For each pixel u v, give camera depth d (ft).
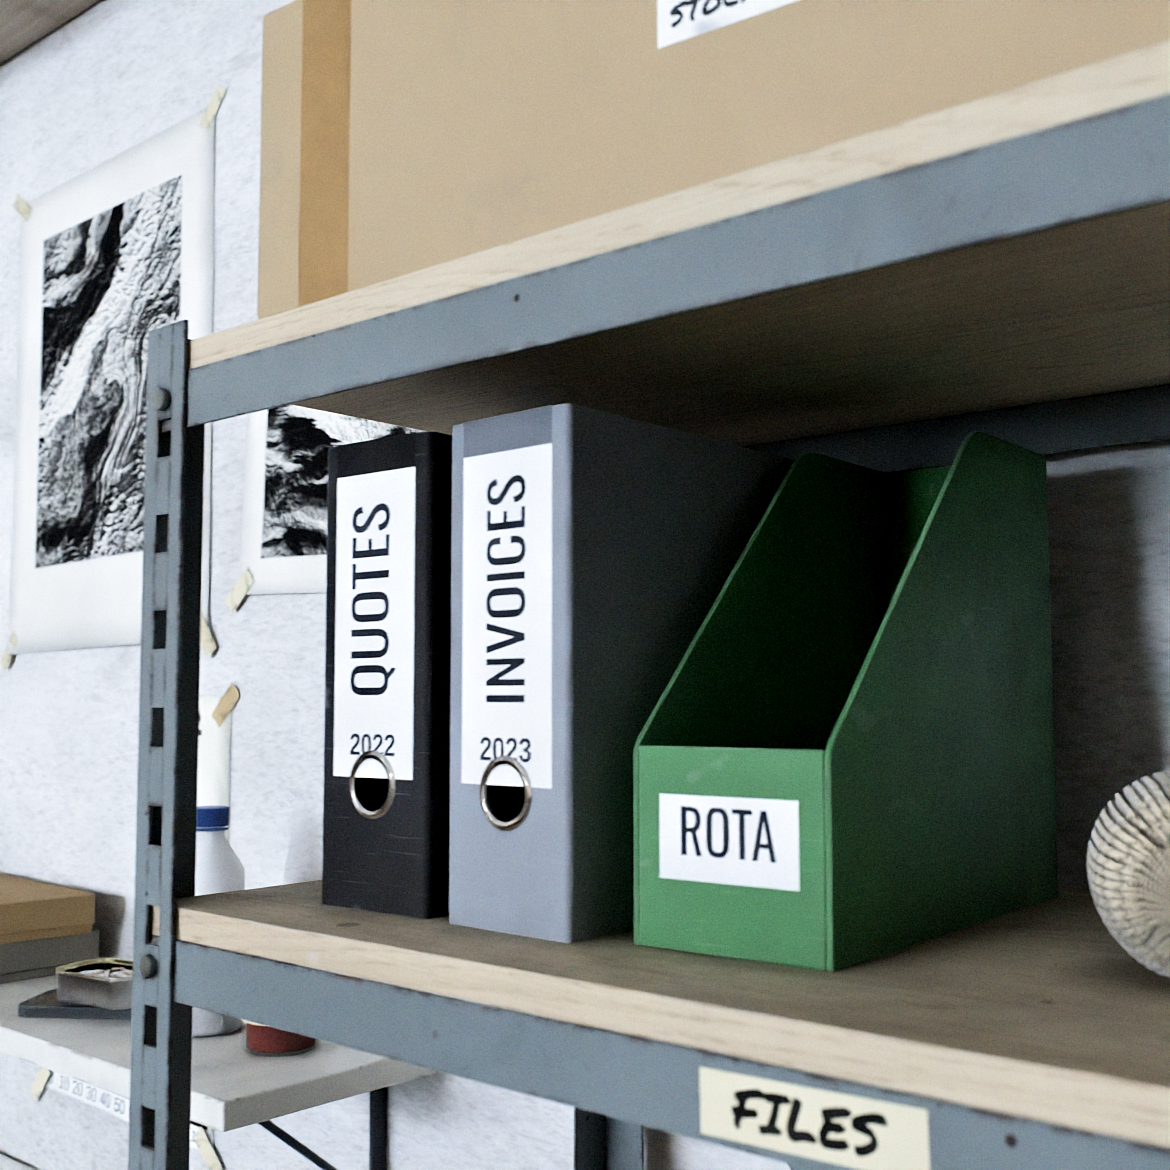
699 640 2.058
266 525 4.325
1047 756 2.346
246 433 4.432
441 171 1.980
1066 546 2.625
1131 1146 1.221
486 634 2.063
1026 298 1.900
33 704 5.274
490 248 1.912
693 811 1.857
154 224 4.880
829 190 1.488
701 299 1.595
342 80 2.121
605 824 1.991
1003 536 2.236
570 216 1.828
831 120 1.597
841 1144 1.410
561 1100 1.666
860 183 1.463
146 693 2.319
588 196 1.811
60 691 5.142
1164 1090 1.209
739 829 1.810
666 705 1.981
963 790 2.058
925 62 1.529
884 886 1.836
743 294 1.556
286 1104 3.290
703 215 1.606
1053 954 1.832
